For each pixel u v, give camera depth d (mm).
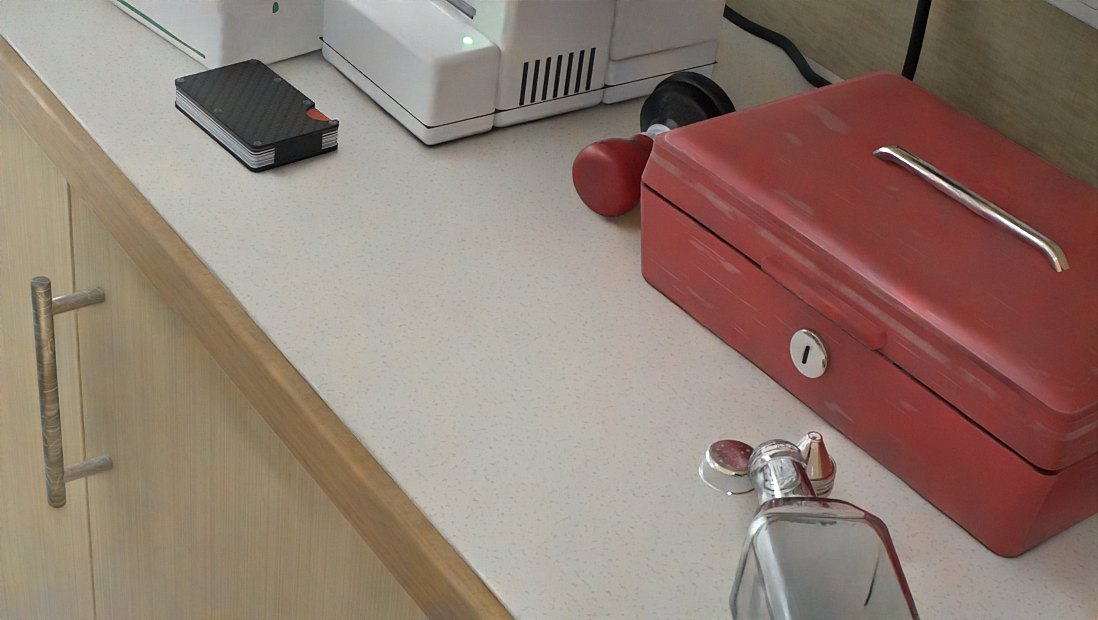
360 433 726
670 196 776
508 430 732
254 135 887
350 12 938
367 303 801
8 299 1196
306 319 789
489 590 656
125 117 931
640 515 692
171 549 1026
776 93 987
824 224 715
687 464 719
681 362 775
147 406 989
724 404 752
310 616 856
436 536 678
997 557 681
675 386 761
